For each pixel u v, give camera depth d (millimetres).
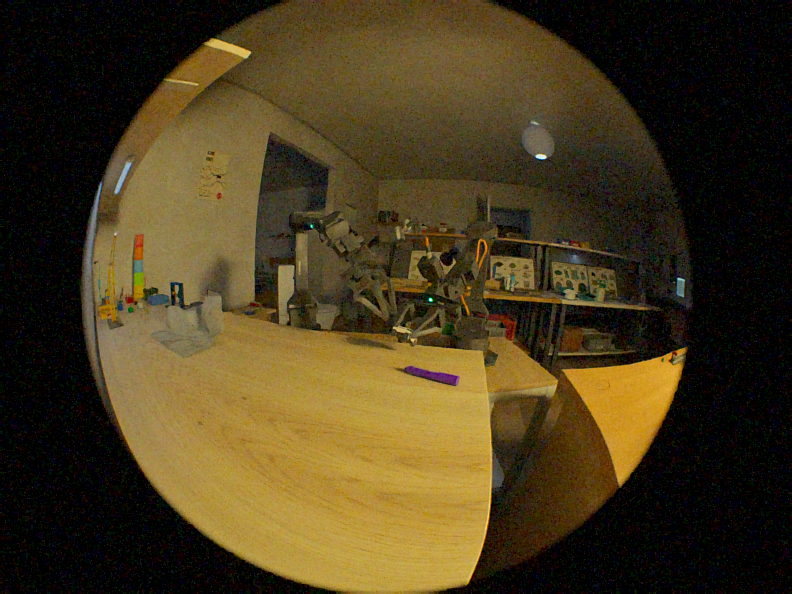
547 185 4046
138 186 806
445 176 4680
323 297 3727
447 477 202
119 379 184
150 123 160
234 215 1876
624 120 765
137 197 834
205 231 1594
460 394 382
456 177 4662
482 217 4687
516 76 1265
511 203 4496
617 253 3808
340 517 144
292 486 174
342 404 346
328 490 179
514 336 2525
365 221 4747
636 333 1771
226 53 118
